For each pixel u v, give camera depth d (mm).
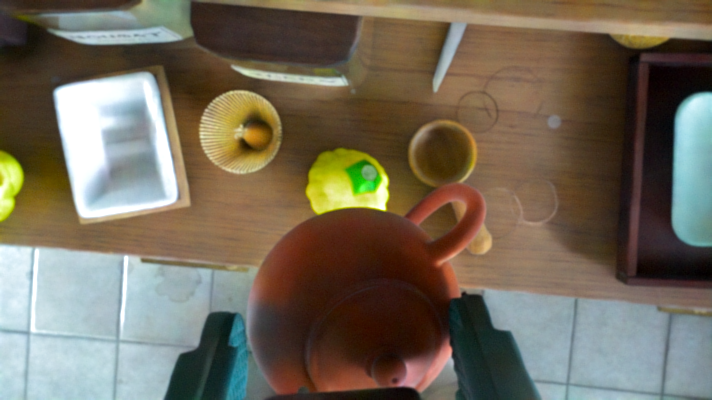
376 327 201
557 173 574
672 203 565
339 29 416
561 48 568
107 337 1425
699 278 556
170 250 592
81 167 547
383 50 574
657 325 1376
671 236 566
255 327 216
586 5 234
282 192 585
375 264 210
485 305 207
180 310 1416
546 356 1389
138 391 1430
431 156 574
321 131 580
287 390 218
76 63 586
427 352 212
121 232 593
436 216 580
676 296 576
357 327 201
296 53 419
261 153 524
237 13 418
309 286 207
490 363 177
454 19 248
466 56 571
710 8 232
